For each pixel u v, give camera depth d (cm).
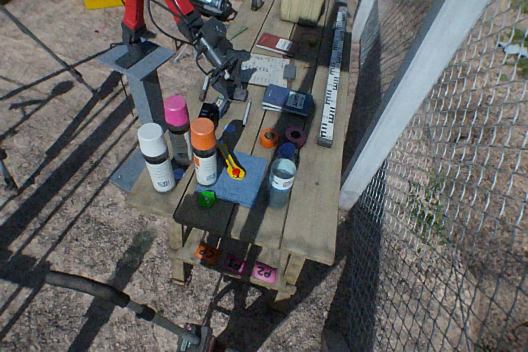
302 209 88.0
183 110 77.2
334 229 85.0
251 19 153.2
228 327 137.4
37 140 190.9
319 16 162.5
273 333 137.8
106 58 121.6
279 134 105.6
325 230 84.6
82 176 178.1
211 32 93.0
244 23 150.0
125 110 214.5
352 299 150.4
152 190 86.9
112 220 163.3
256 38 143.8
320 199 90.7
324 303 148.0
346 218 178.5
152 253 154.5
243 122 106.0
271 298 146.9
